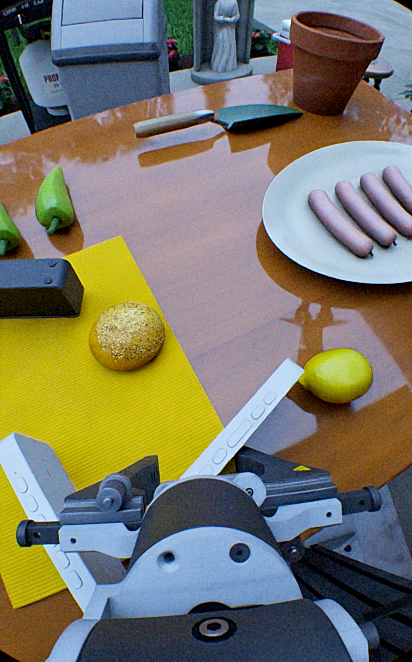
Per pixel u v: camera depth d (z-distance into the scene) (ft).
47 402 1.010
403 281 1.142
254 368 1.085
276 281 1.248
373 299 1.216
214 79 6.416
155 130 1.551
